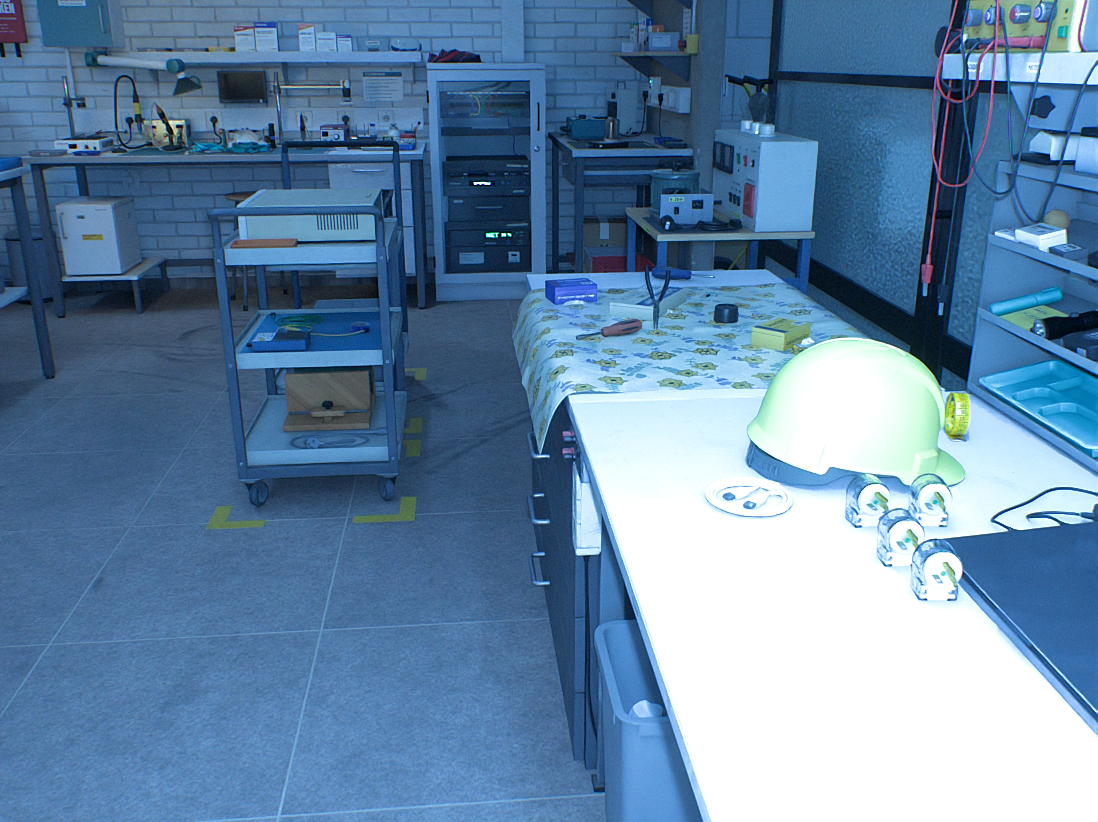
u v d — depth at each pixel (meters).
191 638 2.263
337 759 1.872
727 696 0.858
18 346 4.564
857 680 0.880
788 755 0.786
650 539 1.139
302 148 5.064
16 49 5.200
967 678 0.883
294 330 3.018
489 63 5.002
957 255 2.102
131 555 2.642
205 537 2.741
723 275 2.521
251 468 2.846
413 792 1.787
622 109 5.363
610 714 1.561
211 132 5.451
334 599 2.425
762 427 1.307
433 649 2.220
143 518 2.854
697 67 4.439
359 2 5.310
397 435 3.004
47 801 1.767
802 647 0.930
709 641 0.939
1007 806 0.732
